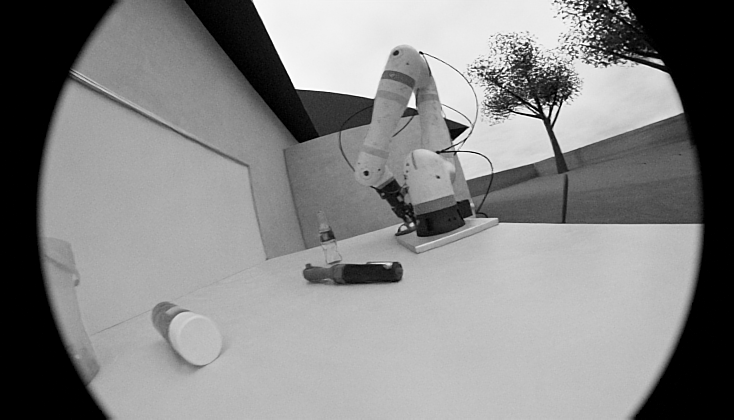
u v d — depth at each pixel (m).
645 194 0.910
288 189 2.486
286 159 2.596
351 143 2.641
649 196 0.793
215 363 0.126
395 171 2.657
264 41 1.230
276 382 0.107
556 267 0.145
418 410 0.069
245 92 1.537
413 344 0.134
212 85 0.958
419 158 0.500
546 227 0.270
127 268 0.279
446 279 0.244
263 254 1.336
